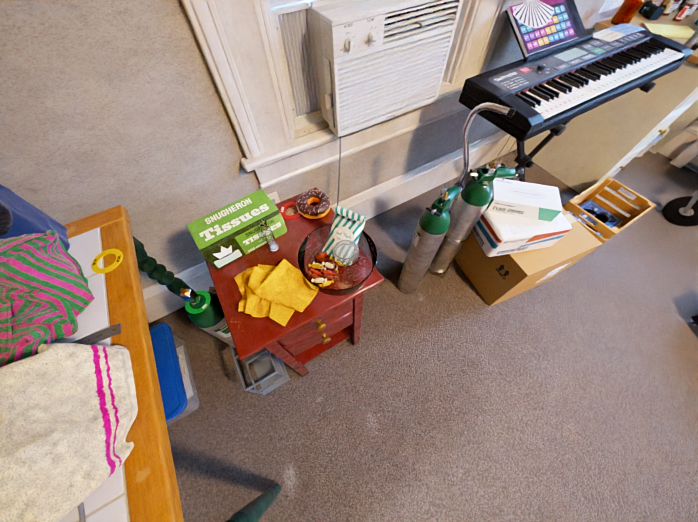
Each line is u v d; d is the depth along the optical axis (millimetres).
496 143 1773
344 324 880
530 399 1125
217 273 706
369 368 1202
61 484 358
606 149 1518
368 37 751
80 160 714
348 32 719
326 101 867
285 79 866
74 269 591
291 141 982
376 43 780
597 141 1537
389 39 793
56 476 358
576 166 1686
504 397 1131
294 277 686
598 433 1058
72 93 613
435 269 1385
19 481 337
